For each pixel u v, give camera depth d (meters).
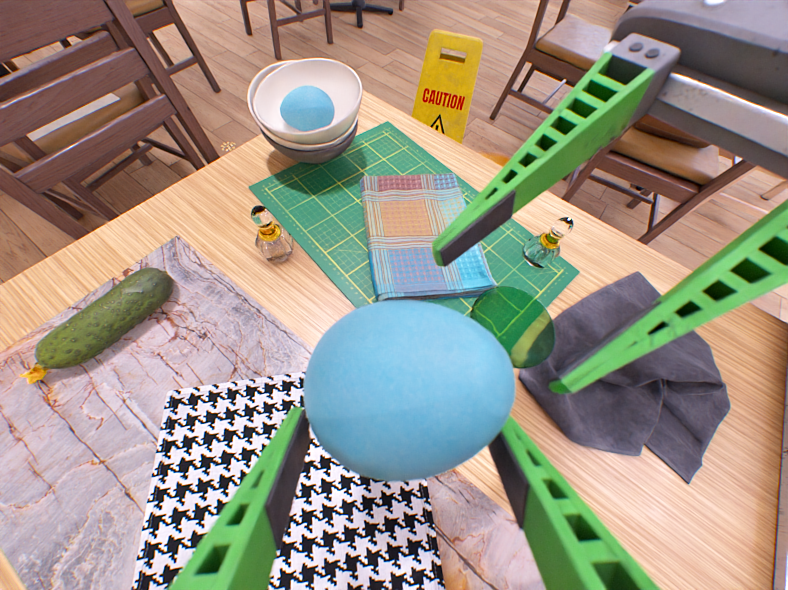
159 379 0.322
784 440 0.349
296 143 0.401
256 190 0.456
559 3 2.868
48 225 1.242
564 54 1.431
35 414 0.297
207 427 0.304
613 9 2.920
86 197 0.942
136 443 0.293
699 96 0.103
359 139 0.533
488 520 0.290
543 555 0.067
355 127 0.444
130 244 0.396
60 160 0.613
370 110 0.580
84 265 0.376
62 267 0.372
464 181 0.506
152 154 1.482
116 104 0.960
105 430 0.296
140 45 0.643
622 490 0.313
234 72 1.866
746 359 0.398
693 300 0.076
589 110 0.104
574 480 0.313
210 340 0.346
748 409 0.366
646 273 0.452
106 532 0.261
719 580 0.284
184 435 0.299
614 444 0.331
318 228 0.433
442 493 0.297
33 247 1.189
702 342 0.397
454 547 0.278
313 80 0.455
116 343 0.335
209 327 0.353
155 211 0.424
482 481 0.305
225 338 0.349
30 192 0.590
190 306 0.363
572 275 0.434
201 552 0.060
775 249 0.077
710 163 1.089
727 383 0.380
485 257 0.435
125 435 0.295
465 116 1.231
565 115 0.105
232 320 0.360
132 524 0.265
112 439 0.293
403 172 0.503
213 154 0.881
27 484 0.271
